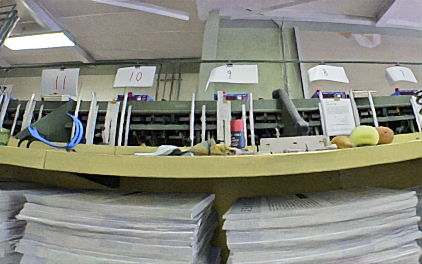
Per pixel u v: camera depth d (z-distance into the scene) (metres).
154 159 0.428
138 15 2.818
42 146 0.640
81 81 3.556
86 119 1.204
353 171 0.884
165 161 0.431
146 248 0.352
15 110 1.035
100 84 3.609
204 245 0.497
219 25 2.888
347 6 3.100
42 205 0.348
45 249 0.291
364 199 0.515
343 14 3.256
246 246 0.401
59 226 0.341
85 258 0.305
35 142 0.639
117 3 2.244
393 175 0.898
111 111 1.179
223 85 2.512
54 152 0.382
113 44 3.386
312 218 0.453
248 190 0.791
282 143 0.683
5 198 0.332
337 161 0.490
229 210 0.513
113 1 2.222
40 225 0.329
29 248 0.278
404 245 0.444
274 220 0.445
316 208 0.473
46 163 0.366
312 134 1.472
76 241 0.326
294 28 2.976
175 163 0.433
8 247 0.274
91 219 0.358
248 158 0.464
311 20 3.128
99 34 3.060
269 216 0.454
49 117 0.953
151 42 3.502
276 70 2.702
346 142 0.738
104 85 3.617
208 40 2.745
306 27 3.092
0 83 3.118
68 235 0.328
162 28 3.188
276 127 0.858
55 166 0.369
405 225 0.479
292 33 2.991
